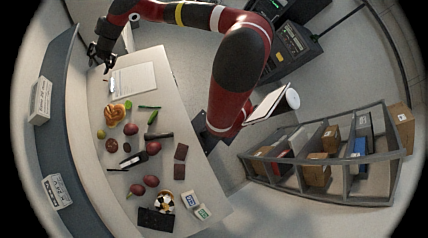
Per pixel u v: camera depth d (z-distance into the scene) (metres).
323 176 0.644
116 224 0.285
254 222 0.791
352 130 0.606
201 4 0.262
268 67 1.703
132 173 0.512
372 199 0.209
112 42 0.268
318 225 0.422
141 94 0.634
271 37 0.224
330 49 1.222
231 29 0.196
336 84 1.347
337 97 1.393
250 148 1.805
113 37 0.254
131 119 0.582
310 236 0.378
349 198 0.391
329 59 1.307
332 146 0.931
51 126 0.111
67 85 0.284
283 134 1.949
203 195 0.622
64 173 0.108
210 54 1.967
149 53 0.705
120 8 0.188
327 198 0.552
